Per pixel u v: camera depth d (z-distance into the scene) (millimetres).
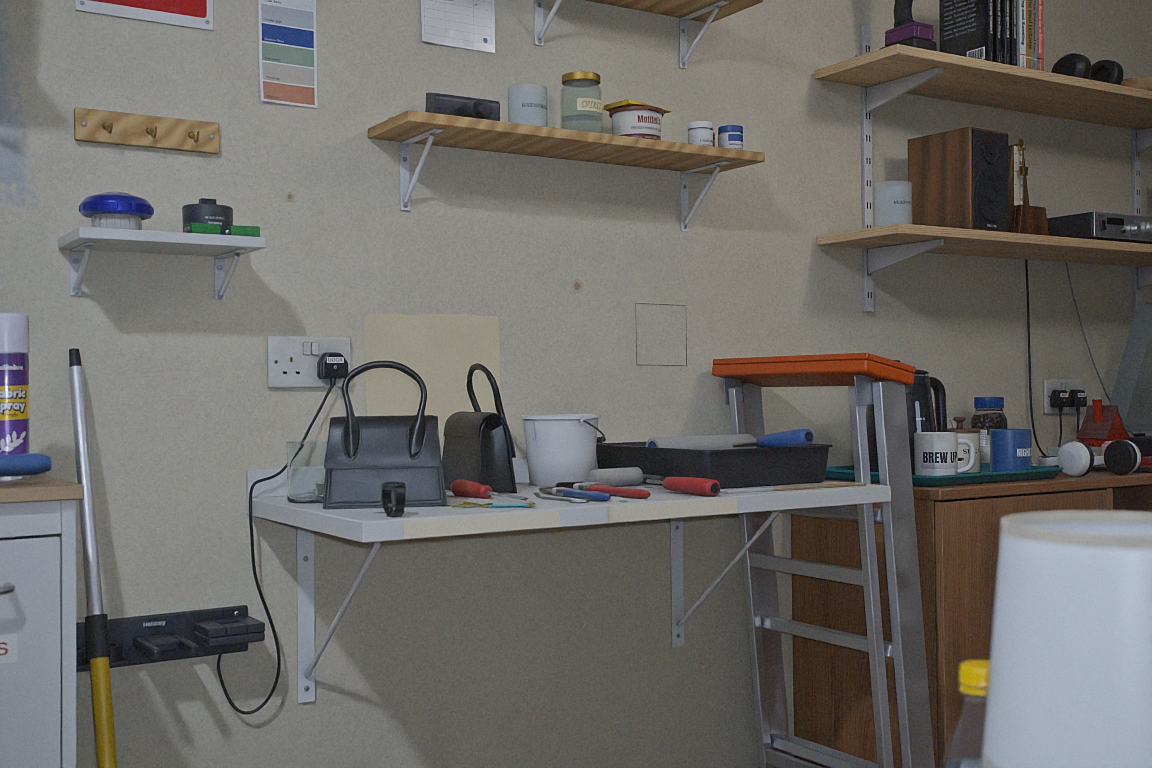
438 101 2194
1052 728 732
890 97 2773
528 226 2377
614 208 2482
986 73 2724
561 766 2405
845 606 2578
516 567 2357
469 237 2310
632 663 2495
